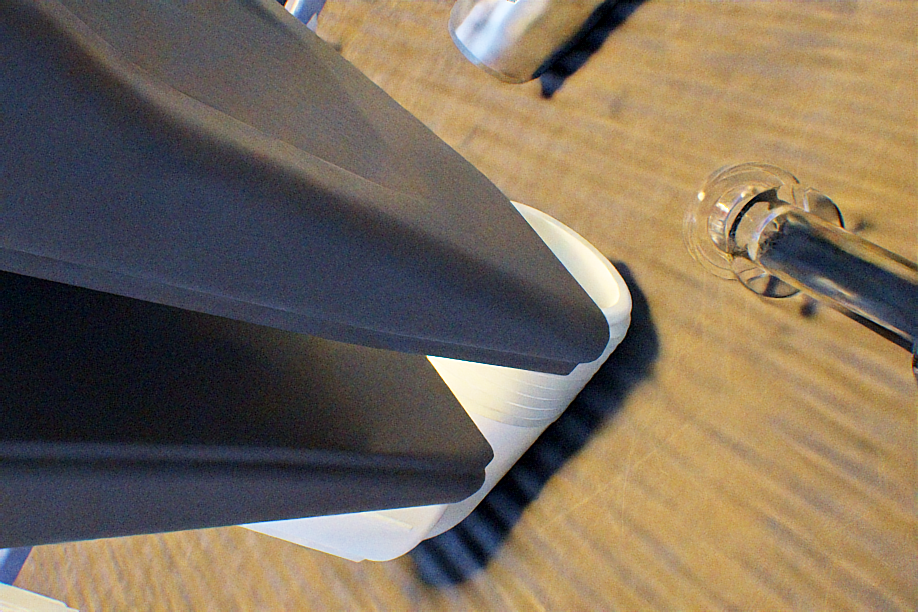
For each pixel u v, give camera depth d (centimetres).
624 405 23.2
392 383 7.2
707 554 20.1
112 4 5.7
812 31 23.2
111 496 5.8
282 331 7.0
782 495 19.3
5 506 5.5
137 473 5.8
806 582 18.3
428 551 26.4
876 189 20.3
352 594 28.1
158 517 6.0
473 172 7.2
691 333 22.5
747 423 20.5
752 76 24.1
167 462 5.9
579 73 29.4
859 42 22.1
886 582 17.2
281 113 5.9
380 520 23.3
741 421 20.6
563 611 22.3
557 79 30.1
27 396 5.6
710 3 26.2
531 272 6.5
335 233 5.3
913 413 18.0
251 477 6.1
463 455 7.0
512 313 6.2
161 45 5.7
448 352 6.3
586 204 26.9
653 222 24.7
